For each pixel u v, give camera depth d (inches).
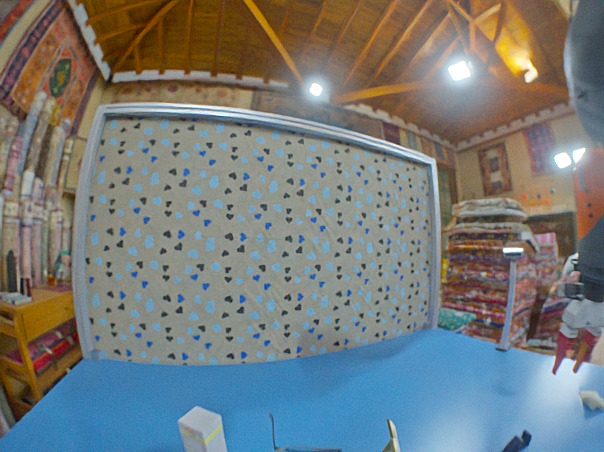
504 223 49.61
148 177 27.43
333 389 23.96
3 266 24.86
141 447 10.50
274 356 31.91
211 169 30.61
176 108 27.95
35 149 42.71
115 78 105.27
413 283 42.23
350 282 37.07
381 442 14.05
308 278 34.58
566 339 6.20
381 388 23.24
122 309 24.97
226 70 131.97
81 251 22.44
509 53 84.56
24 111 37.40
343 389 23.84
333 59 130.93
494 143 164.13
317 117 150.25
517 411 11.14
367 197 39.32
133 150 26.68
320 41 117.40
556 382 11.23
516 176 144.73
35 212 39.77
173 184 28.67
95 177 24.45
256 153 33.00
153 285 26.91
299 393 23.22
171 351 26.87
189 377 24.26
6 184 27.60
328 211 36.44
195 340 28.24
